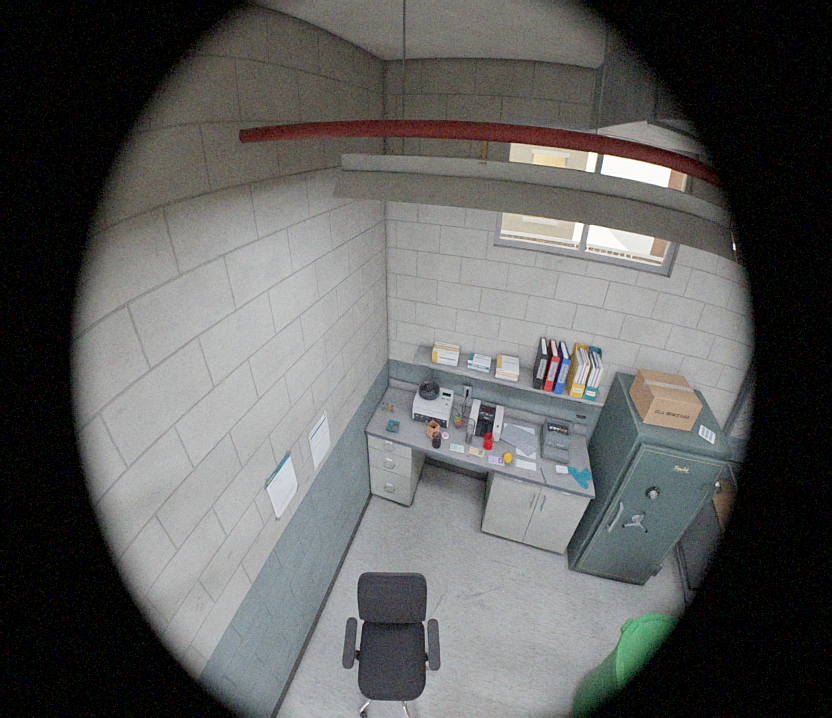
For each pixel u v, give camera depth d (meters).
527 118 2.013
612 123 1.167
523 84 1.879
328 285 1.888
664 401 1.921
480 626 2.434
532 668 2.173
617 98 1.102
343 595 2.603
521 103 1.934
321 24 1.307
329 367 2.055
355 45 1.682
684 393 1.955
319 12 1.156
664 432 1.957
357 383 2.549
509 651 2.280
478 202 0.837
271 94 1.174
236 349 1.254
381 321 2.874
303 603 2.139
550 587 2.662
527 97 1.906
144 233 0.804
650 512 2.160
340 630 2.386
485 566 2.831
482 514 3.252
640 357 2.401
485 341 2.798
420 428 2.907
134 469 0.865
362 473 2.997
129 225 0.752
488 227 2.367
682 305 2.119
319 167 1.599
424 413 2.899
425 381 3.044
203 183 0.970
